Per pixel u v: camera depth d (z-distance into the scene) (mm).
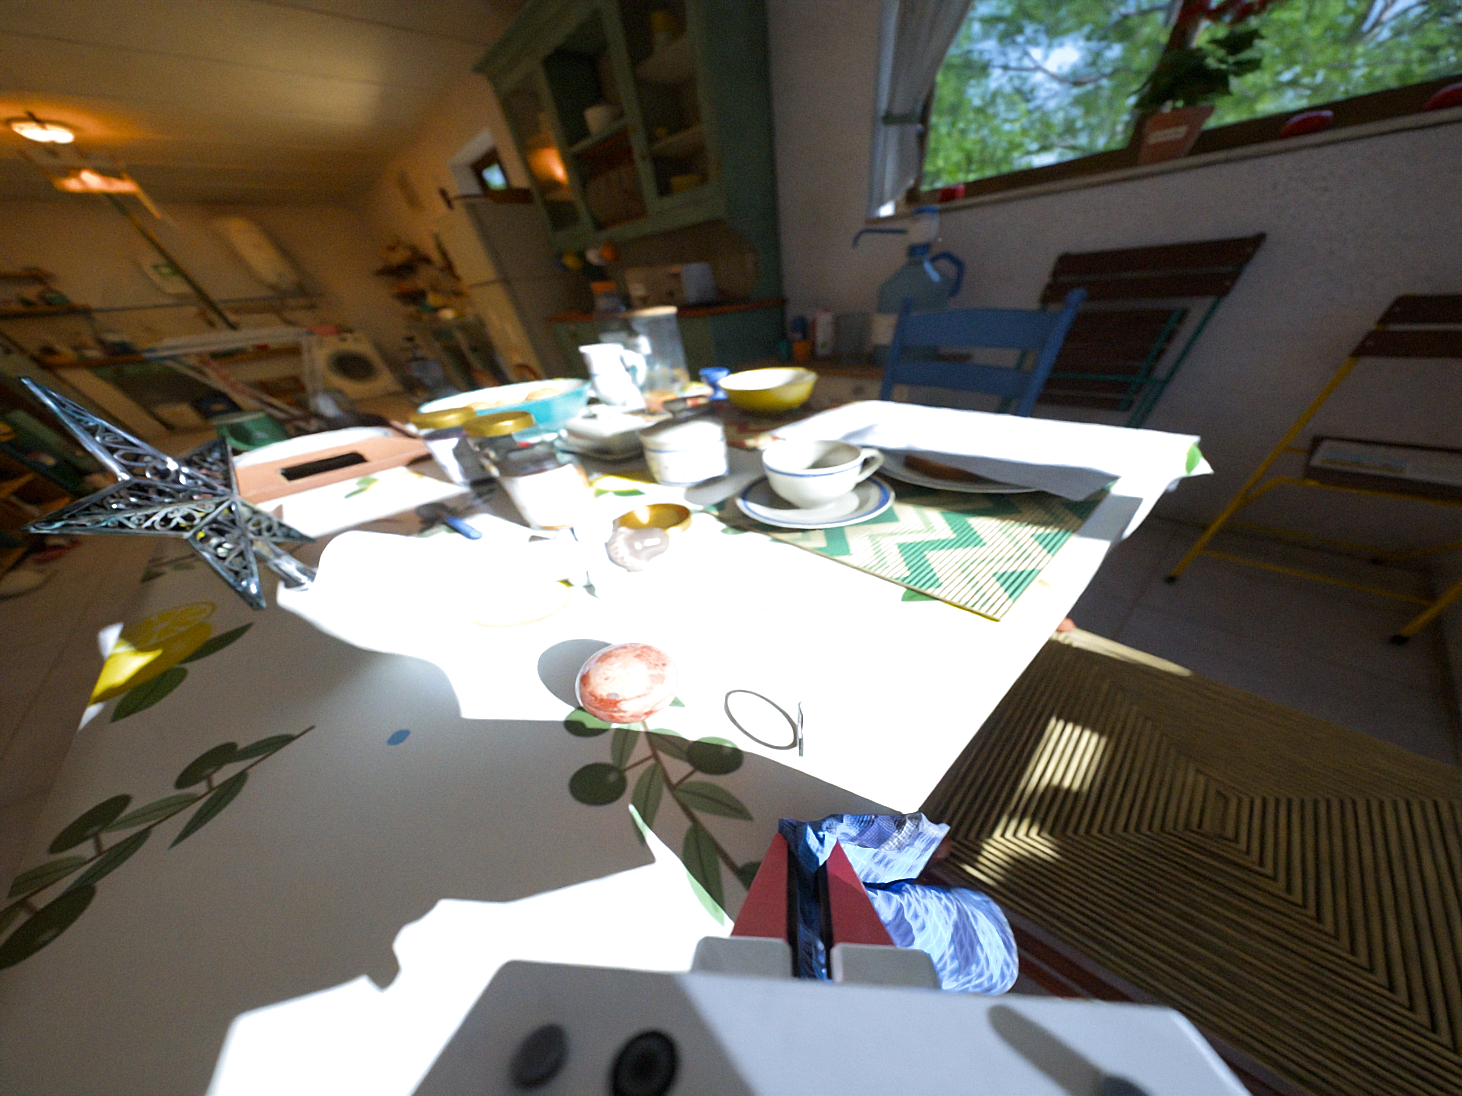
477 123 2614
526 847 173
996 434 458
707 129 1449
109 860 183
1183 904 341
